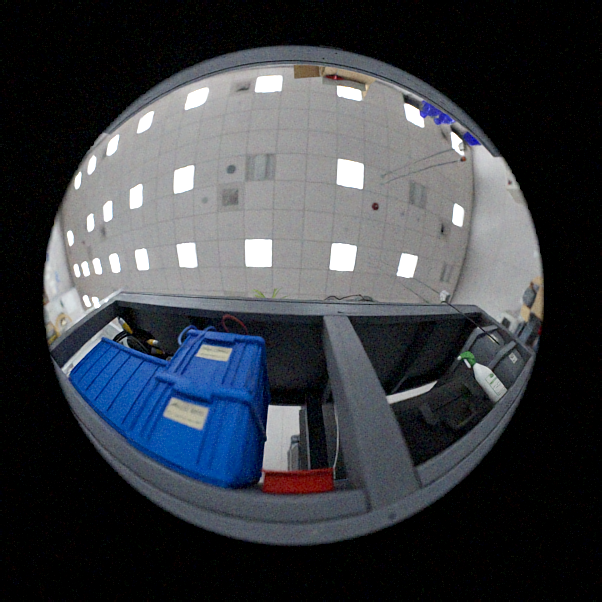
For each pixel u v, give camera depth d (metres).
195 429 0.191
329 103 1.635
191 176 2.362
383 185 2.467
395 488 0.078
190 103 1.364
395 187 2.456
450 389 0.248
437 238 2.870
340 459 0.942
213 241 3.001
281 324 0.643
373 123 1.790
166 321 0.647
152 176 2.137
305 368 0.770
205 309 0.510
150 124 1.347
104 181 1.725
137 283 3.362
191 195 2.517
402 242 2.993
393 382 0.819
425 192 2.412
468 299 2.924
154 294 0.581
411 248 3.041
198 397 0.257
